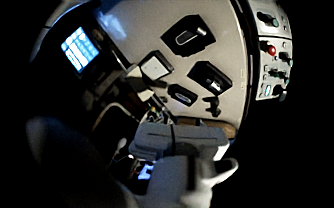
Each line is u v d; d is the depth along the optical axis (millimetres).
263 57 133
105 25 252
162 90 507
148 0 145
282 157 1159
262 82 186
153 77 405
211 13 133
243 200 1321
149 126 196
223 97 344
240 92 279
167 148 151
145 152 147
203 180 73
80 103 731
